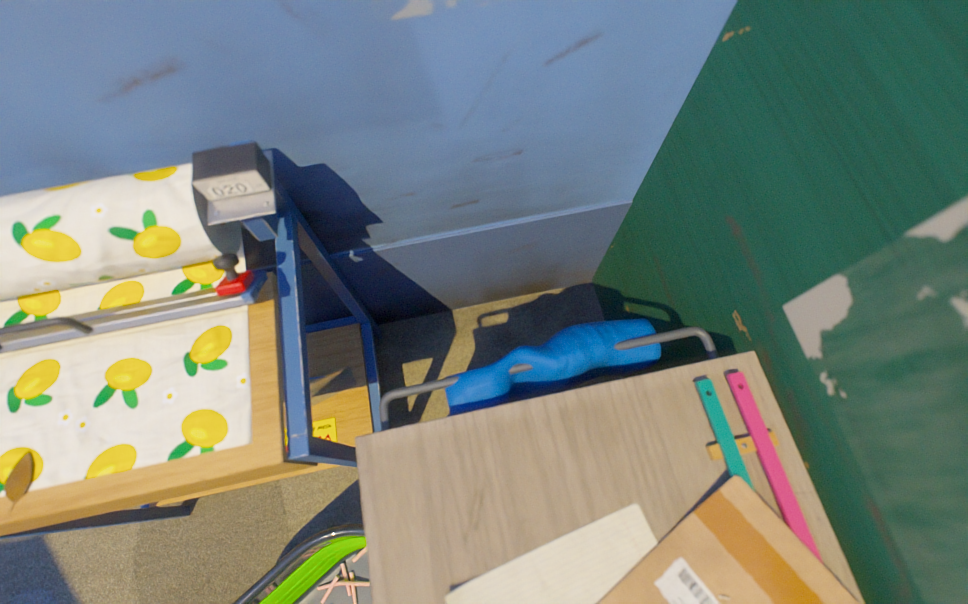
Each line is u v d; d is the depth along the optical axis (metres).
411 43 0.626
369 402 1.292
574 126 0.851
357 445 0.691
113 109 0.624
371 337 1.365
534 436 0.693
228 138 0.710
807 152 0.600
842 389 0.619
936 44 0.432
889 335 0.537
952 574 0.519
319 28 0.580
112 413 0.671
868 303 0.556
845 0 0.510
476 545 0.641
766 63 0.638
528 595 0.618
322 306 1.325
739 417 0.700
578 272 1.495
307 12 0.559
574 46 0.687
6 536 0.833
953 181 0.441
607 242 1.329
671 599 0.611
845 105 0.535
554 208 1.107
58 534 1.338
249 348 0.705
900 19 0.459
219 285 0.663
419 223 1.044
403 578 0.628
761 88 0.656
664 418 0.701
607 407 0.707
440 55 0.653
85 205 0.619
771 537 0.618
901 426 0.545
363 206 0.941
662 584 0.617
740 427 0.695
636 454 0.682
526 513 0.655
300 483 1.381
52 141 0.650
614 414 0.703
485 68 0.690
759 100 0.664
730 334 0.846
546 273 1.447
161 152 0.708
